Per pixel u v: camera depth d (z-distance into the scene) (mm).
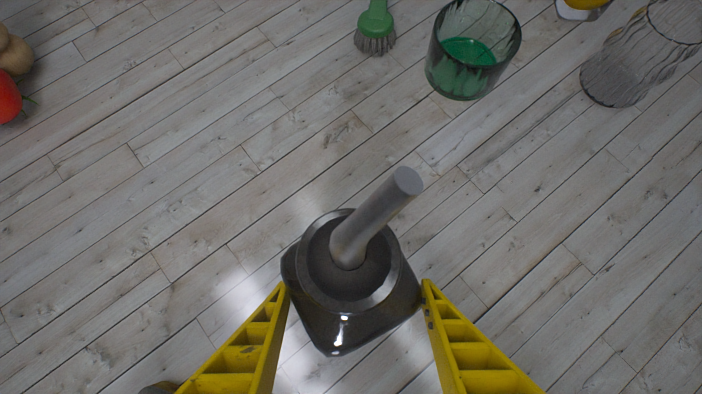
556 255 362
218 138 404
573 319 343
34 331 342
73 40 446
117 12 459
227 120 411
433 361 332
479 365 141
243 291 352
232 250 365
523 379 124
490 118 410
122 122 410
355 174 390
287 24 452
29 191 385
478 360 140
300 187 385
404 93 420
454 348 137
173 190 385
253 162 394
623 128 405
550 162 393
